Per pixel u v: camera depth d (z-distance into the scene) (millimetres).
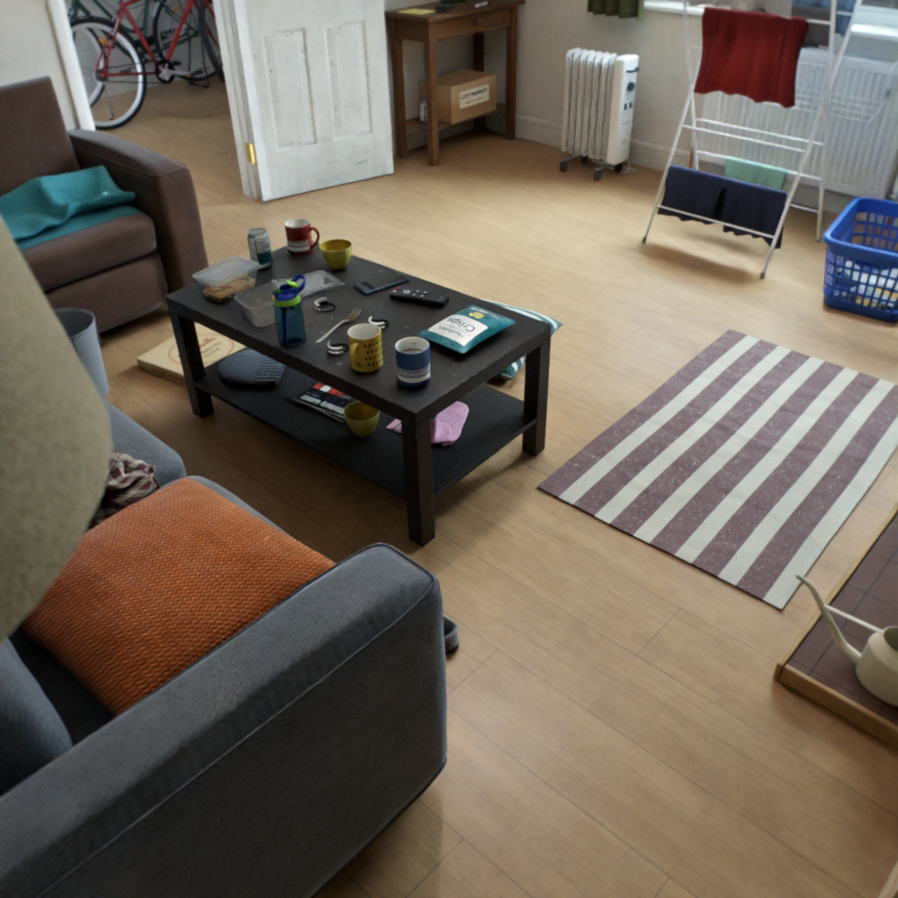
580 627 1921
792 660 1771
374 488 2350
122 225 2894
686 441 2489
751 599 1977
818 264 3512
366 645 1175
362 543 2167
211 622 1250
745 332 3038
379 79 4245
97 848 938
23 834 917
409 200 4226
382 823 1430
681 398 2679
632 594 2001
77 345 2587
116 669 1188
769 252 3362
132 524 1399
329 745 1193
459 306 2328
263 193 4225
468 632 1917
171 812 995
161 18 6002
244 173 4257
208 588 1290
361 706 1213
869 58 3538
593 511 2240
